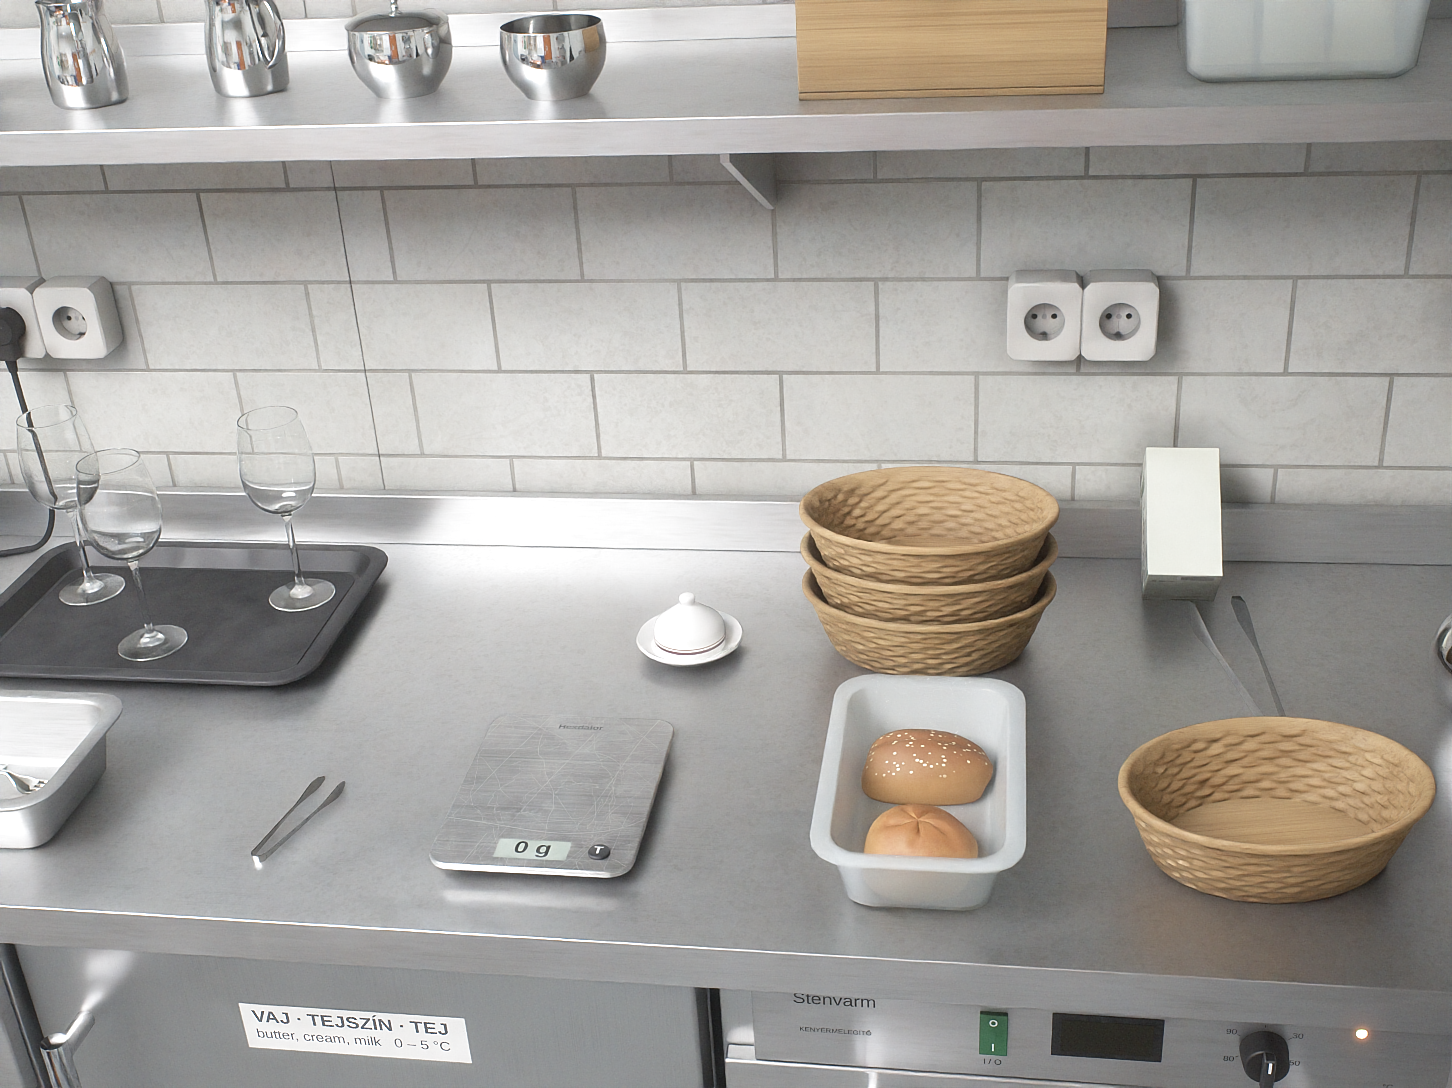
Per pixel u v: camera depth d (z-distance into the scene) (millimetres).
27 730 1563
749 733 1550
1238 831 1377
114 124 1454
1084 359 1717
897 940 1294
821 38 1356
